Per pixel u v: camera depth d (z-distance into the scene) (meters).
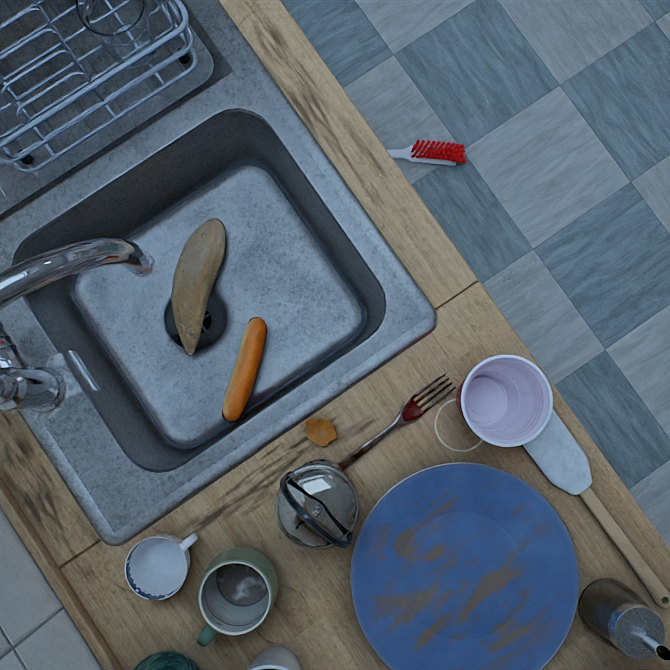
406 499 0.838
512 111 1.850
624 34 1.874
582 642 0.846
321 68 0.909
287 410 0.865
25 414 0.860
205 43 0.913
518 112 1.850
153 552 0.840
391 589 0.835
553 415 0.861
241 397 0.980
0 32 0.912
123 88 0.881
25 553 0.824
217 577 0.842
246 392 0.984
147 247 1.044
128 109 0.877
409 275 0.882
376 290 0.920
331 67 1.856
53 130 0.900
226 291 1.042
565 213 1.827
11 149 0.898
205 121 0.899
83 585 0.846
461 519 0.846
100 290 1.037
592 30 1.874
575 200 1.830
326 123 0.902
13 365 0.783
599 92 1.858
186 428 1.020
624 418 1.779
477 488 0.842
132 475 0.856
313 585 0.849
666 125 1.852
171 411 1.022
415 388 0.872
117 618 0.842
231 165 1.047
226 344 1.034
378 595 0.830
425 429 0.867
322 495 0.756
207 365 1.031
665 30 1.876
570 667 0.843
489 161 1.837
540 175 1.835
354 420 0.868
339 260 1.019
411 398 0.867
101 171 0.890
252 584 0.842
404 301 0.879
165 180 0.974
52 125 0.902
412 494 0.838
